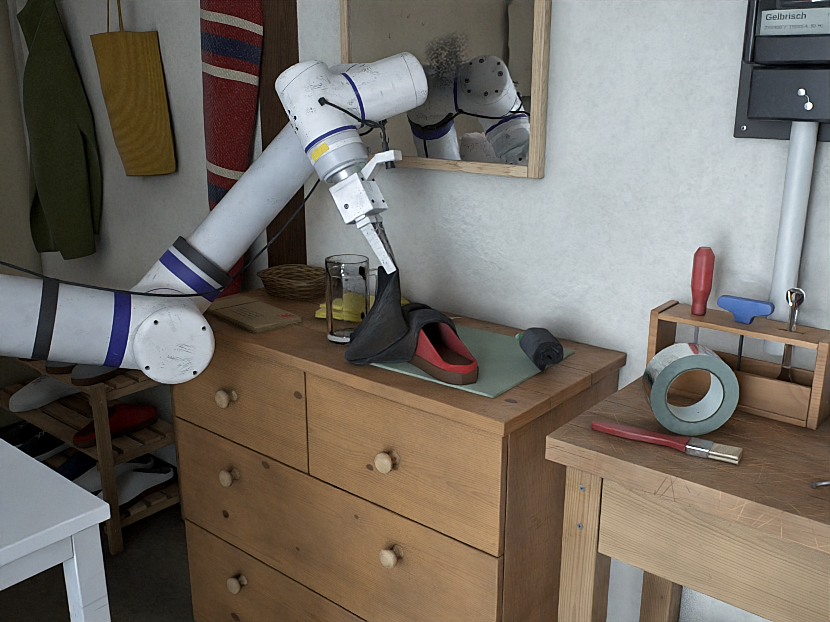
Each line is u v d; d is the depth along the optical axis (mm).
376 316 1395
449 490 1289
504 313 1624
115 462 2310
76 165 2451
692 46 1276
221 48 1902
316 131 1375
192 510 1819
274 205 1535
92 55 2385
